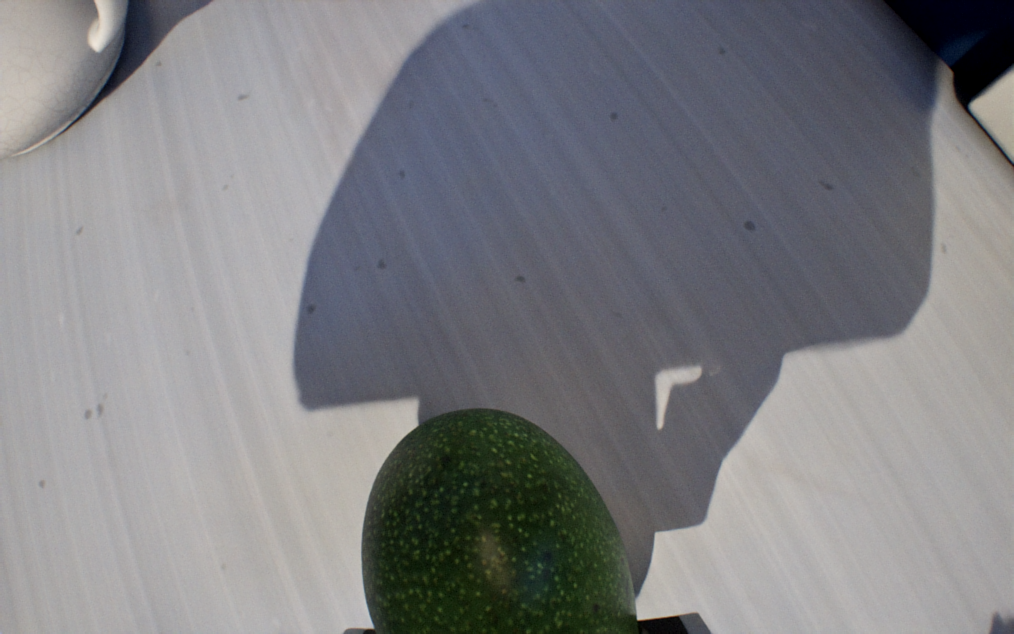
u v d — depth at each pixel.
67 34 0.143
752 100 0.171
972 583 0.119
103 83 0.176
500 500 0.078
